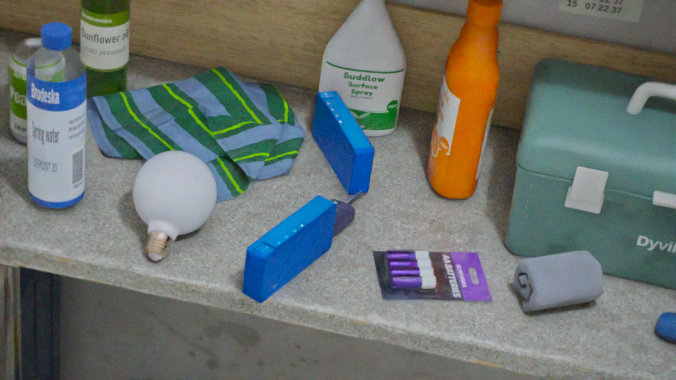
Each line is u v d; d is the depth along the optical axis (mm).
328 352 2176
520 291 1575
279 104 1829
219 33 1881
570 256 1575
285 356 2198
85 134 1596
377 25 1736
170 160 1572
